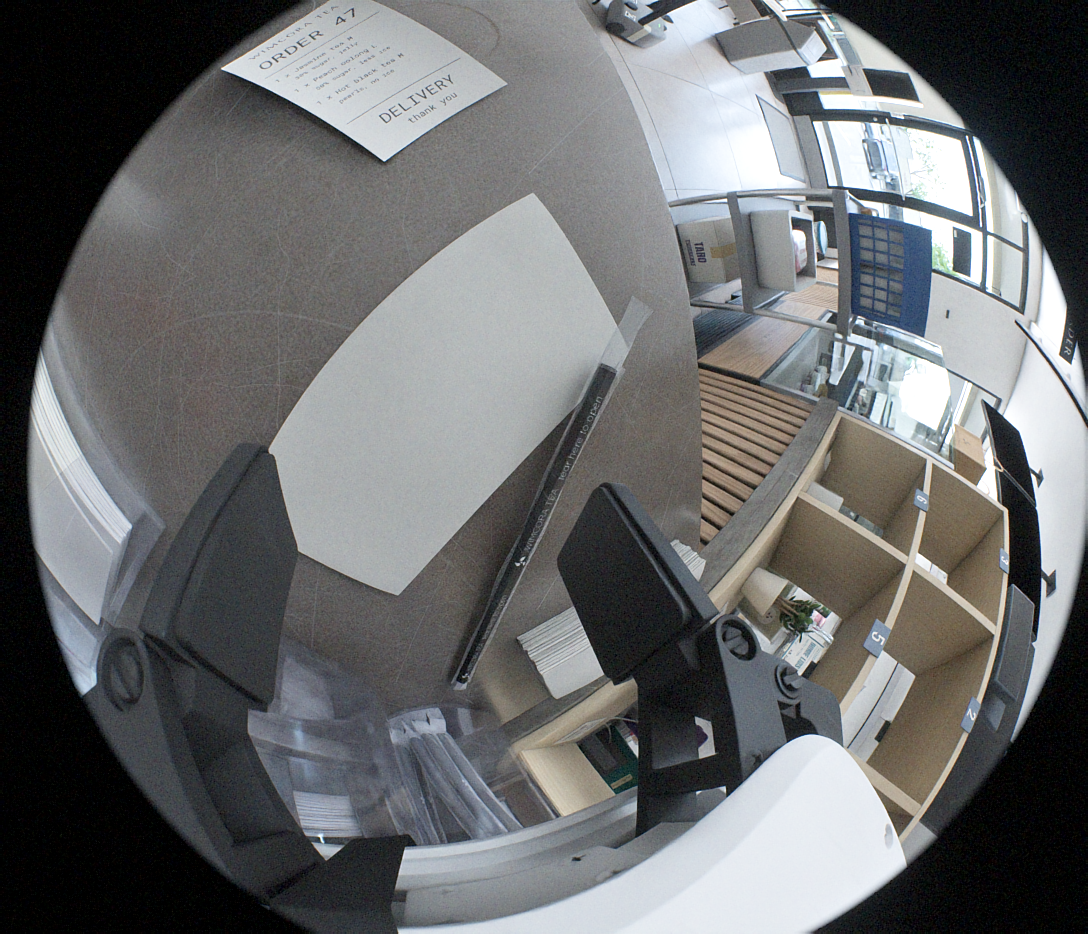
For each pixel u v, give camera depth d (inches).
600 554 2.58
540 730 12.51
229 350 1.99
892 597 9.62
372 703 5.76
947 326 39.69
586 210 3.64
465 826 3.85
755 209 25.52
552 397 4.82
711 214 38.34
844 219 13.73
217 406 2.12
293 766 3.83
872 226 12.63
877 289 17.21
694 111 29.41
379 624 4.90
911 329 15.46
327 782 4.42
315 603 3.94
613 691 13.30
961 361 39.12
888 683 40.34
